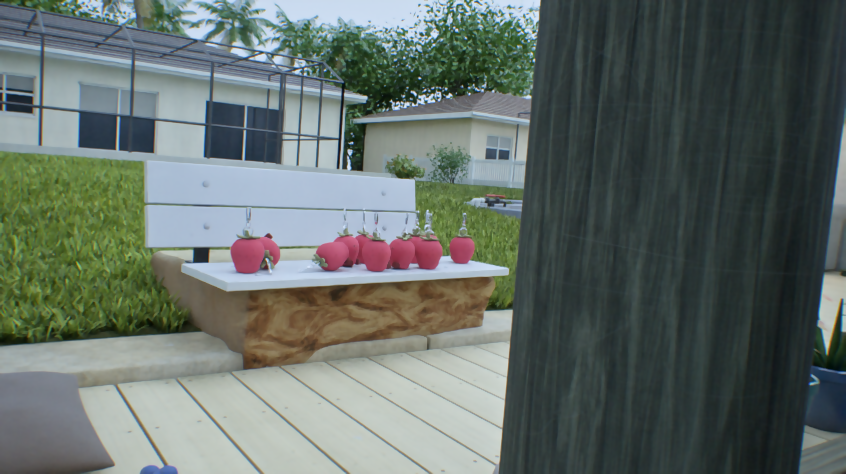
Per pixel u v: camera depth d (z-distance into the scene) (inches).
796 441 17.06
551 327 17.64
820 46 15.54
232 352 67.37
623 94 16.05
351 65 1588.78
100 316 71.42
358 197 90.03
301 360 70.54
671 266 15.71
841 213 215.01
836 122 16.33
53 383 49.39
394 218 93.95
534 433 18.13
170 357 64.04
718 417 15.84
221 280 62.07
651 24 15.64
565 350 17.24
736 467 16.02
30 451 39.79
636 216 15.97
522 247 19.40
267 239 70.12
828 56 15.66
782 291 15.94
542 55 18.64
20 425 41.53
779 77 15.21
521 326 19.03
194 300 76.80
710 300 15.60
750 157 15.31
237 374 65.25
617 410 16.37
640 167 15.88
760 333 15.80
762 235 15.53
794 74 15.30
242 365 66.89
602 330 16.51
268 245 69.45
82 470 40.45
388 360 74.17
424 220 164.23
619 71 16.10
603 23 16.39
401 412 58.10
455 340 82.58
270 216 81.28
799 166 15.68
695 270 15.59
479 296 87.59
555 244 17.57
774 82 15.21
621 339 16.25
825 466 48.68
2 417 41.81
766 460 16.30
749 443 16.05
